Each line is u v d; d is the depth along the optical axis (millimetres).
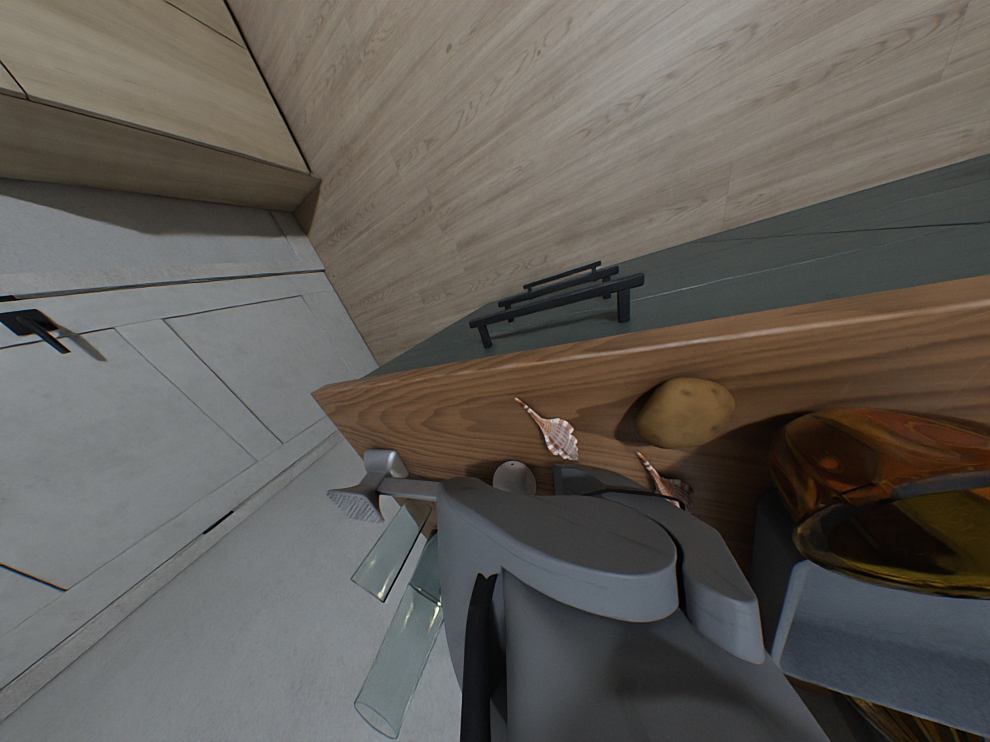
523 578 60
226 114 710
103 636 612
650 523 68
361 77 749
